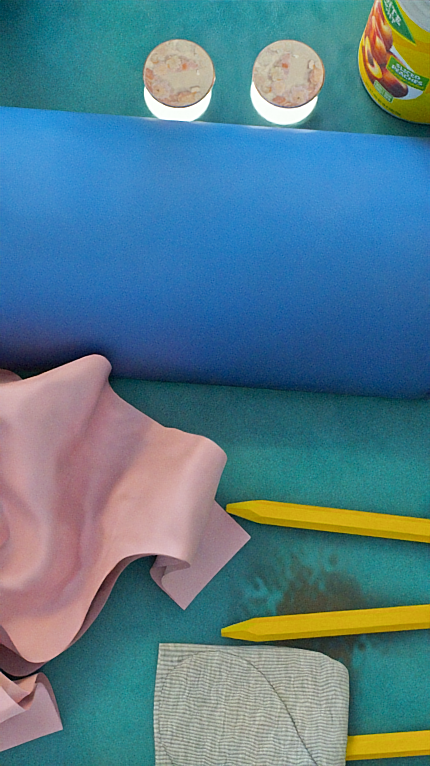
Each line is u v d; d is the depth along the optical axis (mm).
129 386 759
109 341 712
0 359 735
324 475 753
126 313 699
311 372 724
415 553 748
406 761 735
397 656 742
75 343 715
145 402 758
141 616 745
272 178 690
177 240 684
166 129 710
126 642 743
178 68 752
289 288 689
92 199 685
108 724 738
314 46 782
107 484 746
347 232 683
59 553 721
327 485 752
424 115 764
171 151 696
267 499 752
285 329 700
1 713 687
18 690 700
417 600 745
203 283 689
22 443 697
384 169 694
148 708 739
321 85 751
